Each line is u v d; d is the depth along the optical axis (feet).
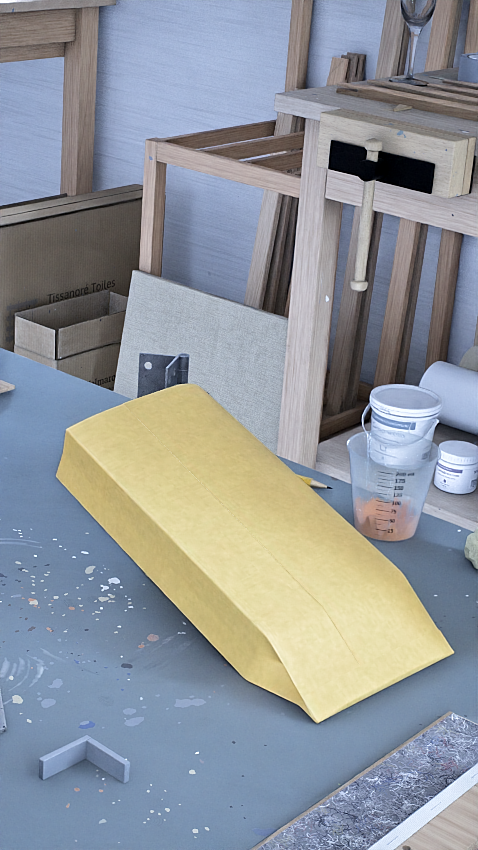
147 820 3.034
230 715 3.401
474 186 8.207
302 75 11.762
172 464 3.811
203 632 3.618
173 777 3.173
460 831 2.917
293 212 11.919
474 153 8.000
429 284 11.585
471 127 8.198
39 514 4.265
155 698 3.444
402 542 4.262
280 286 12.089
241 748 3.286
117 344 11.667
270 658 3.496
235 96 12.341
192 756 3.246
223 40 12.282
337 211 8.998
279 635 3.462
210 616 3.588
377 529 4.237
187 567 3.608
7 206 12.320
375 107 8.544
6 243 11.306
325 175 8.812
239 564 3.600
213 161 10.447
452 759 3.251
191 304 10.785
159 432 3.889
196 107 12.630
